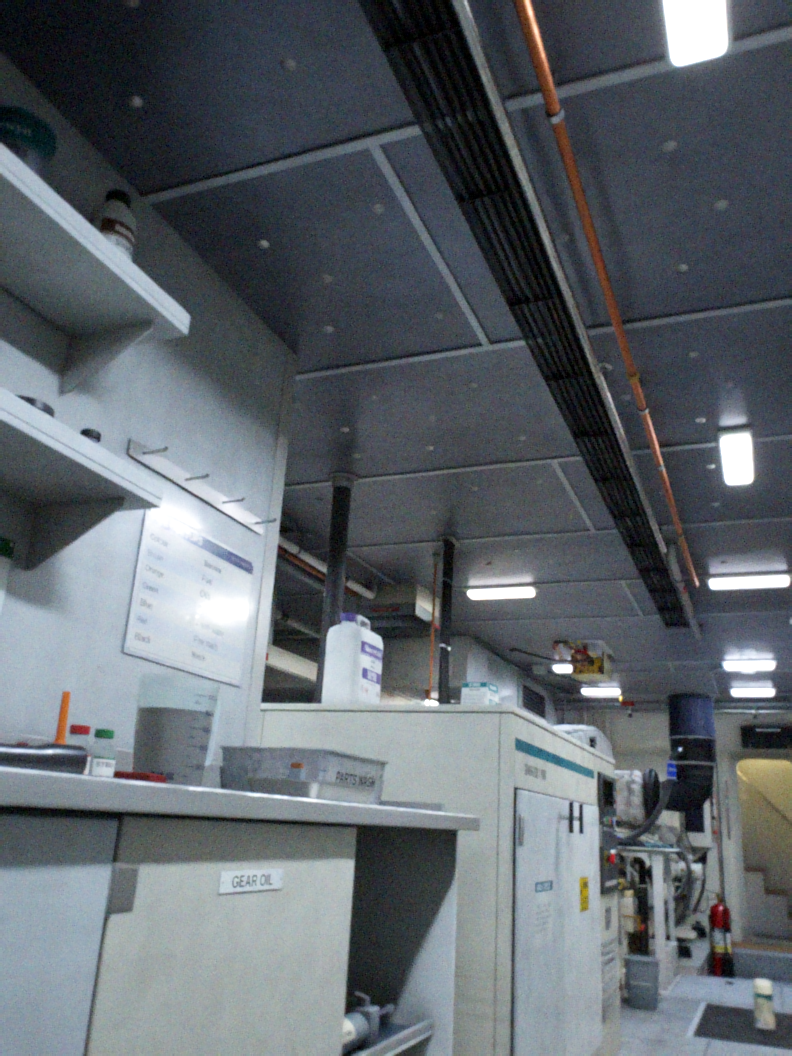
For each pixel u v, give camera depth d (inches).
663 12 53.89
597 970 112.10
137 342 64.98
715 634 216.96
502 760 83.79
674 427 109.62
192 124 65.96
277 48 58.99
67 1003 31.01
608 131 64.24
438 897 71.92
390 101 62.76
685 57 55.76
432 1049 68.37
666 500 133.32
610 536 150.82
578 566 168.77
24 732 58.14
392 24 56.61
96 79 62.41
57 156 64.99
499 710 85.32
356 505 143.43
